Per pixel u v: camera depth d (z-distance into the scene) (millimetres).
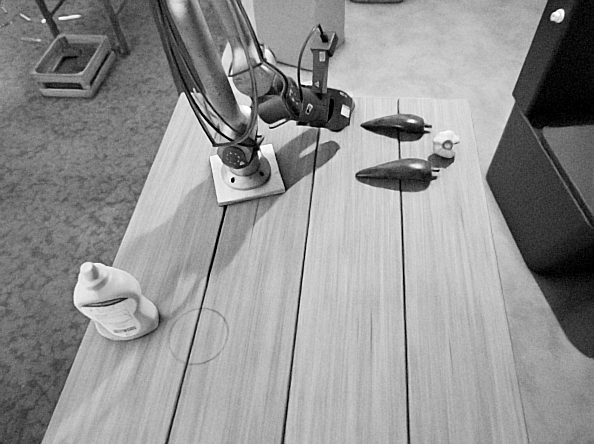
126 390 736
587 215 1330
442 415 692
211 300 825
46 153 2183
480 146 2078
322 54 885
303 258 872
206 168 1019
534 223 1614
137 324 758
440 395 710
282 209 941
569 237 1424
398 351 754
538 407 1410
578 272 1672
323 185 975
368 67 2463
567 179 1401
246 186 952
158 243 904
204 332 789
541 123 1579
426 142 1036
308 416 700
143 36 2746
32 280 1766
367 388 721
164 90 2428
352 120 1091
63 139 2236
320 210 935
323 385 727
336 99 958
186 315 810
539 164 1539
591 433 1361
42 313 1680
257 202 955
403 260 862
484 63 2438
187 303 823
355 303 809
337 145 1044
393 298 811
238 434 690
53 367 1557
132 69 2553
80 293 674
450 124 1067
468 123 1067
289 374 741
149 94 2414
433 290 817
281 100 787
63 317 1667
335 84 2390
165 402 722
